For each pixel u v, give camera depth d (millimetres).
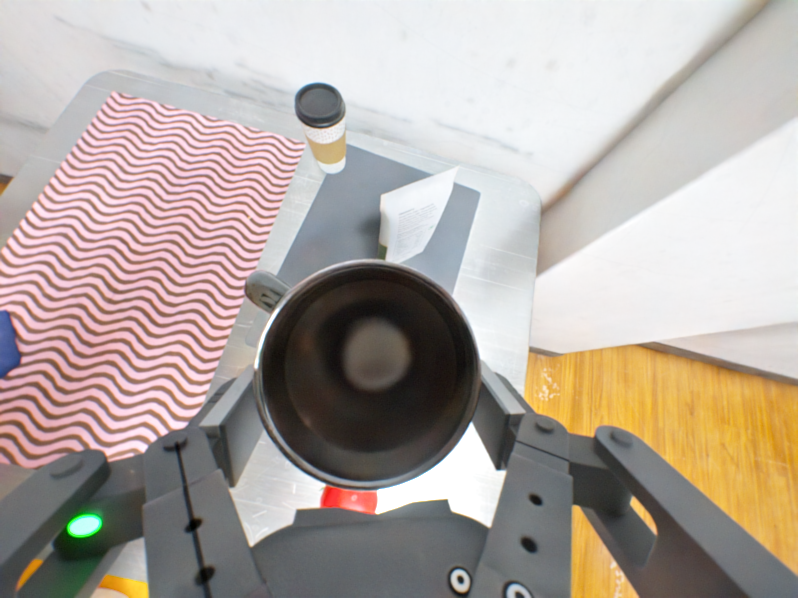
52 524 50
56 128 419
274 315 95
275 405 98
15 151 862
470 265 441
